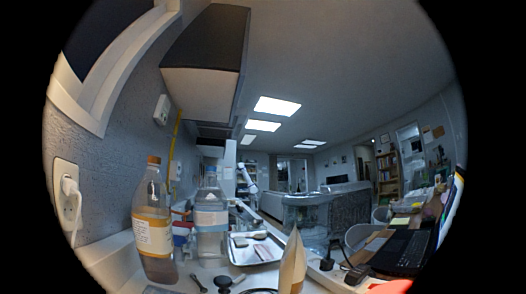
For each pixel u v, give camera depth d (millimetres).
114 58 157
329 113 2368
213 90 528
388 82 1206
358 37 780
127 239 138
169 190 471
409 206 396
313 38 960
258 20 837
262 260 298
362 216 1232
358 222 1220
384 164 2368
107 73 152
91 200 87
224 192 1971
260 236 475
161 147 500
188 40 417
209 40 443
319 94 1834
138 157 313
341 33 815
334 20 704
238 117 952
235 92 535
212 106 651
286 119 2702
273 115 2550
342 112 2283
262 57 1264
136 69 231
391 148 2229
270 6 695
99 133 135
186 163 978
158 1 195
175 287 113
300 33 932
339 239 1222
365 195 1322
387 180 2133
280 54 1212
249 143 4202
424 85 778
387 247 190
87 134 99
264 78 1591
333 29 801
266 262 264
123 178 225
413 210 309
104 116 147
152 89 355
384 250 186
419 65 559
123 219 183
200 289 127
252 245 411
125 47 181
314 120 2699
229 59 429
